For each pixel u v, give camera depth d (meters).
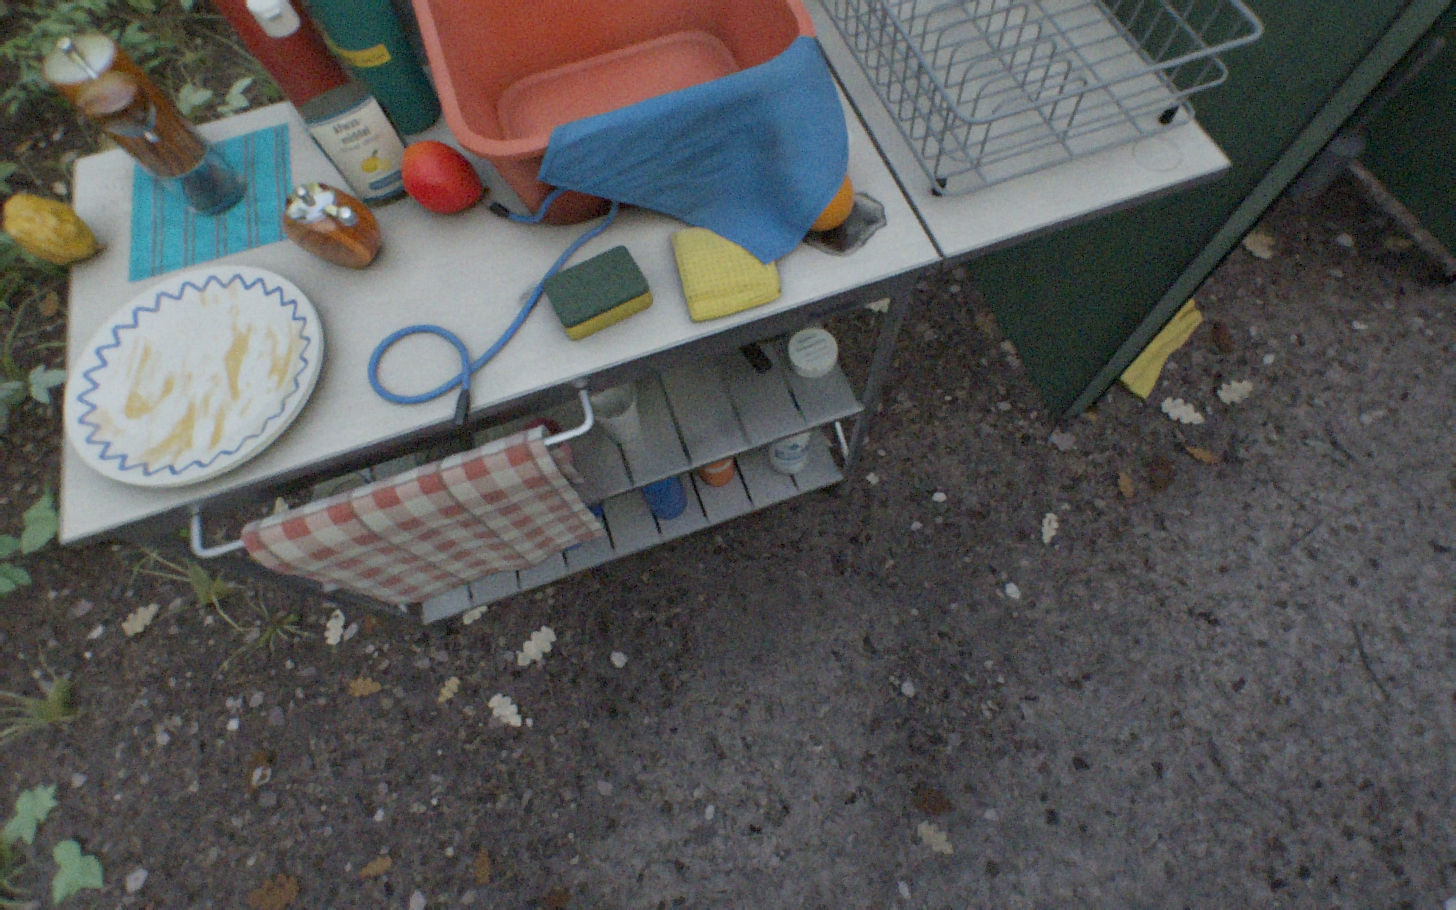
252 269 0.732
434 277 0.749
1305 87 0.816
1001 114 0.635
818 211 0.697
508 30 0.802
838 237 0.743
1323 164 1.618
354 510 0.678
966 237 0.736
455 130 0.633
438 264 0.756
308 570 0.730
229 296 0.734
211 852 1.260
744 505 1.335
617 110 0.628
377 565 0.784
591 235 0.755
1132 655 1.315
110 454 0.661
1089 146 0.776
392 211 0.788
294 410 0.667
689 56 0.856
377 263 0.760
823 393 1.074
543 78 0.853
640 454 1.049
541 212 0.716
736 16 0.802
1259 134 0.886
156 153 0.711
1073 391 1.401
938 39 0.733
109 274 0.772
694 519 1.329
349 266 0.754
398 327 0.726
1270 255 1.645
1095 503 1.437
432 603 1.290
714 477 1.299
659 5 0.836
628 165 0.664
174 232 0.790
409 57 0.768
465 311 0.730
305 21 0.731
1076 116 0.794
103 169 0.836
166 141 0.708
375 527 0.700
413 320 0.729
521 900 1.209
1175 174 0.755
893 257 0.730
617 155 0.650
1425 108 1.545
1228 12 0.899
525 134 0.819
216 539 1.498
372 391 0.698
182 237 0.787
